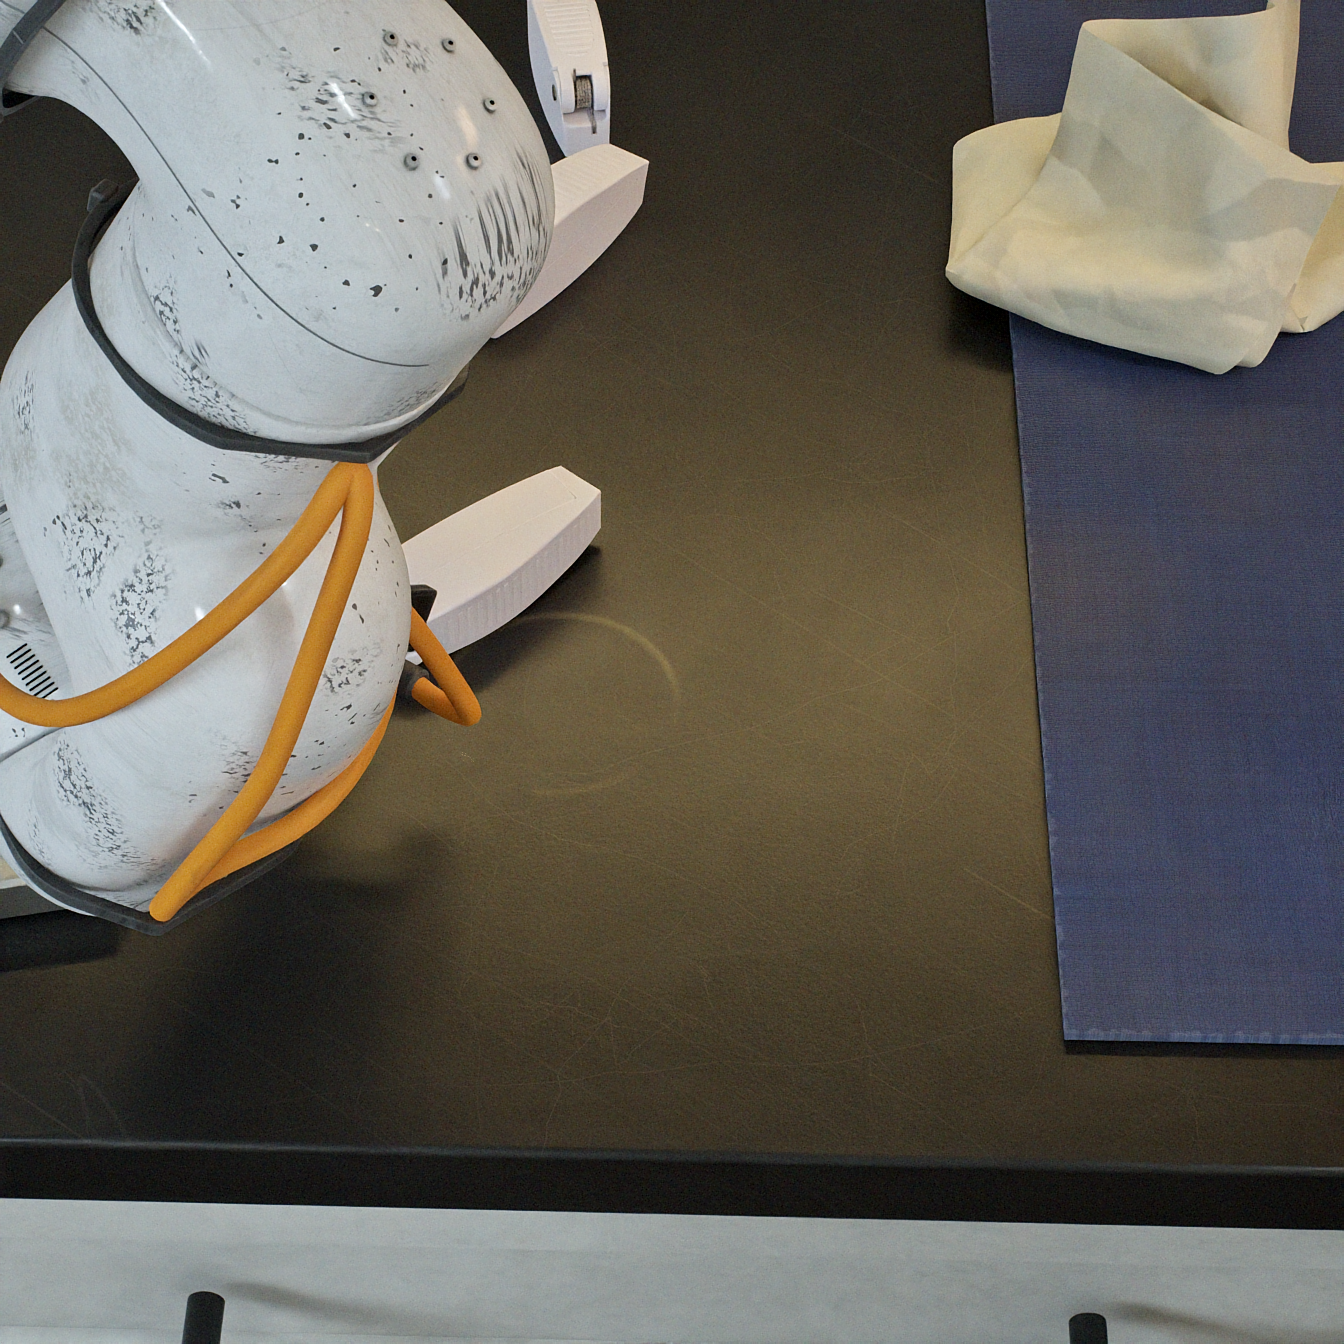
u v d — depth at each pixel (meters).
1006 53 1.256
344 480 0.728
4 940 0.981
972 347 1.154
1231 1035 0.958
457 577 1.048
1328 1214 0.947
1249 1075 0.954
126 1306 1.052
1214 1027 0.960
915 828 1.013
